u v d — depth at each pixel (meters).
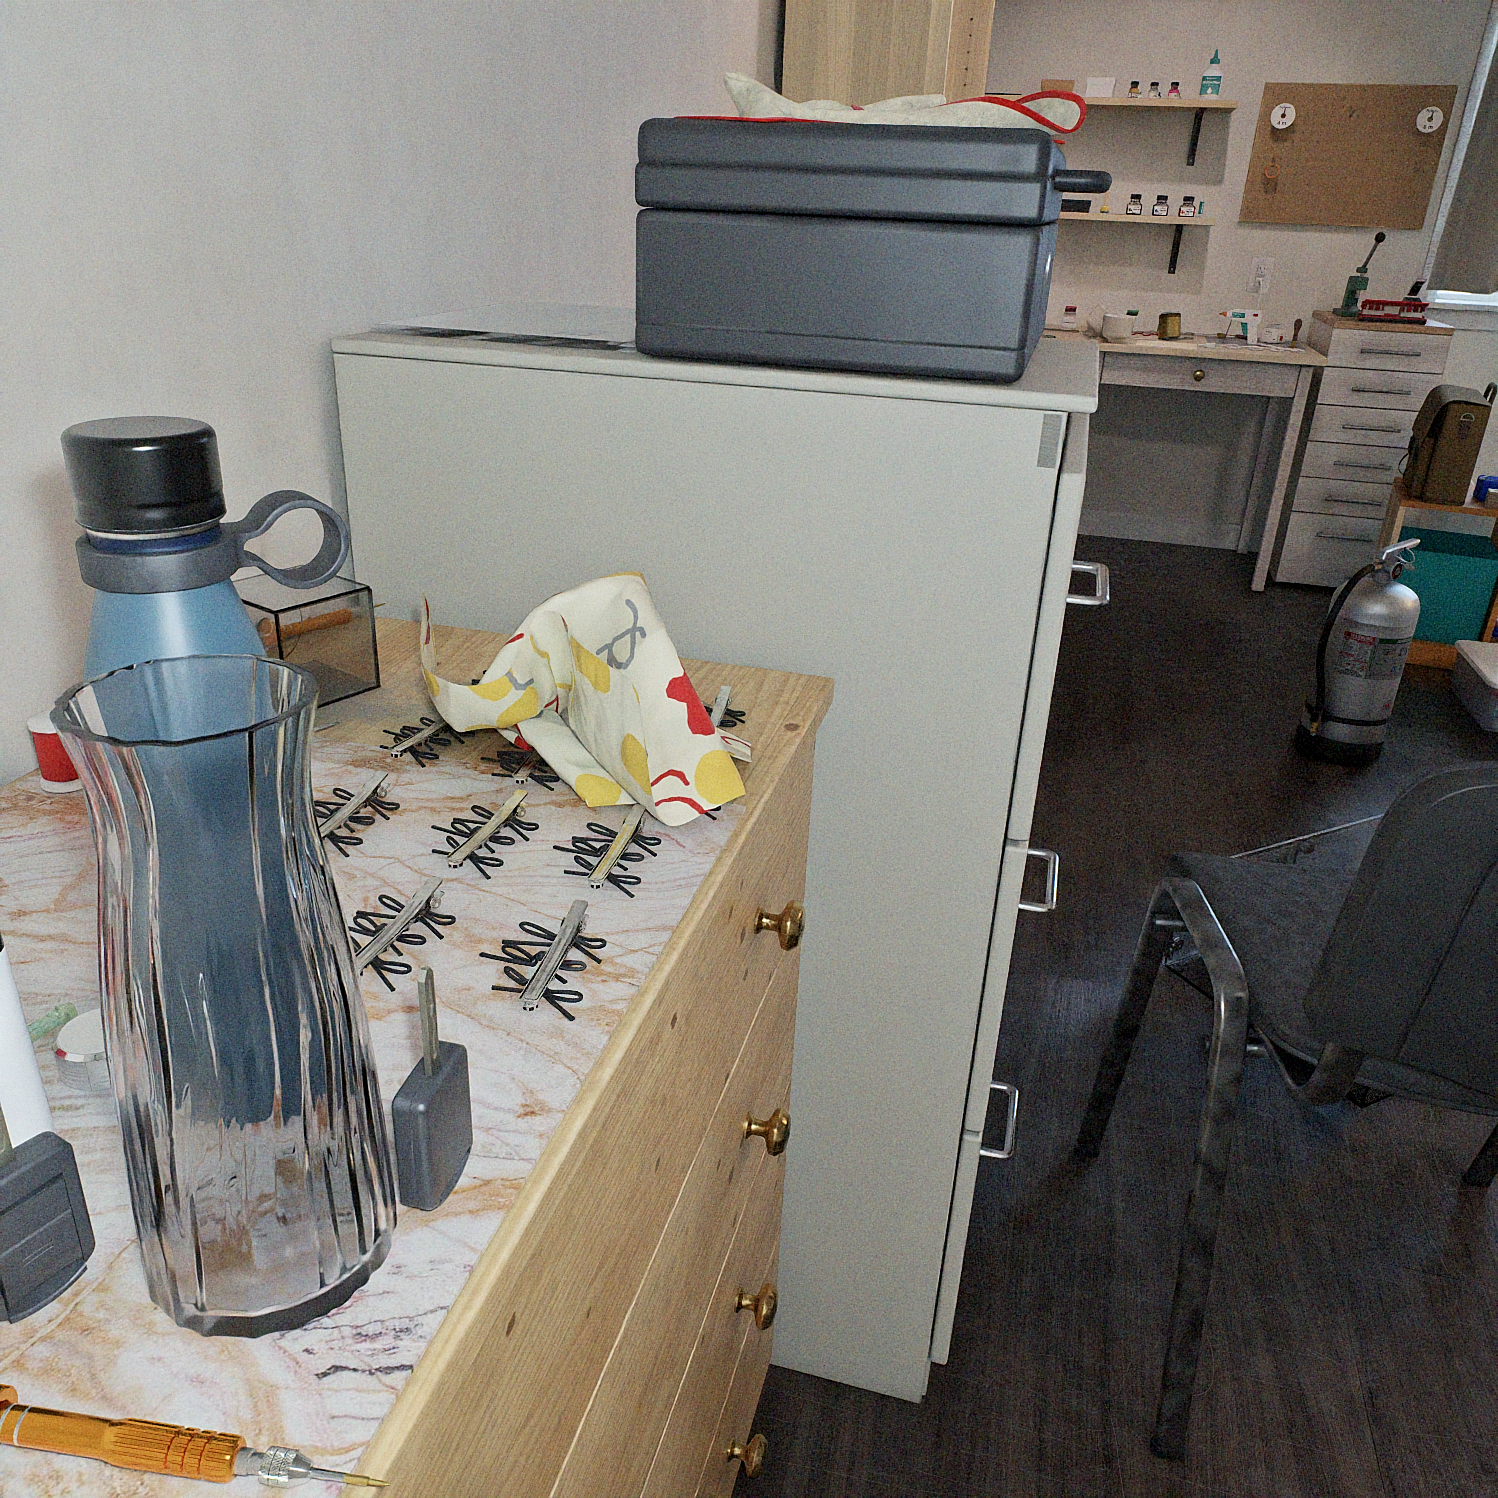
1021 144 0.789
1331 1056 0.985
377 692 0.865
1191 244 4.148
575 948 0.582
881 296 0.848
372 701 0.850
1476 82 3.760
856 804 0.998
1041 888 2.208
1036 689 0.922
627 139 1.535
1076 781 2.624
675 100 1.681
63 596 0.758
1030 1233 1.465
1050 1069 1.745
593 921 0.604
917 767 0.970
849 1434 1.218
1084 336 3.984
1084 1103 1.682
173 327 0.817
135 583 0.381
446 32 1.091
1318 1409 1.264
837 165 0.823
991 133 0.793
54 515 0.742
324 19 0.923
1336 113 3.878
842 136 0.816
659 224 0.869
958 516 0.883
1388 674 2.656
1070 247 4.250
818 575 0.930
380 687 0.876
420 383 0.955
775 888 0.869
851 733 0.974
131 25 0.746
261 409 0.917
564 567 0.984
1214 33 3.899
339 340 0.960
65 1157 0.381
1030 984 1.934
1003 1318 1.352
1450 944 0.898
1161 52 3.957
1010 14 4.027
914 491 0.885
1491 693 3.157
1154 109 3.961
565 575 0.987
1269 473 4.364
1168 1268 1.425
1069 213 4.058
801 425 0.888
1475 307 3.967
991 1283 1.395
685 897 0.628
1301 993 1.117
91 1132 0.459
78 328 0.740
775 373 0.879
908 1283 1.189
